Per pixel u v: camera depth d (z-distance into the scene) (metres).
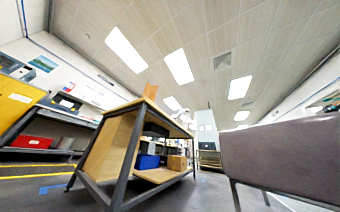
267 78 2.389
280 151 0.454
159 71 2.641
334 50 1.534
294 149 0.413
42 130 1.496
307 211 0.667
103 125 0.982
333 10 1.120
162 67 2.499
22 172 0.781
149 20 1.553
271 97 3.099
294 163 0.399
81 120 1.622
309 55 1.705
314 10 1.164
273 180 0.441
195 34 1.685
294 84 2.438
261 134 0.554
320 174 0.330
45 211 0.430
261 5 1.214
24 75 1.194
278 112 3.384
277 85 2.563
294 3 1.138
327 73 1.715
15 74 1.123
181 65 2.363
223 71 2.383
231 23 1.459
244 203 0.768
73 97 1.916
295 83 2.401
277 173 0.437
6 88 1.018
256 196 0.925
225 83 2.774
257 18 1.350
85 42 2.001
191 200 0.766
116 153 0.702
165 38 1.810
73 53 2.122
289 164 0.412
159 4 1.349
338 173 0.298
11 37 1.280
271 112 3.806
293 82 2.381
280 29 1.423
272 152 0.480
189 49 1.966
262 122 4.683
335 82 1.621
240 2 1.221
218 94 3.321
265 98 3.194
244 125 6.147
